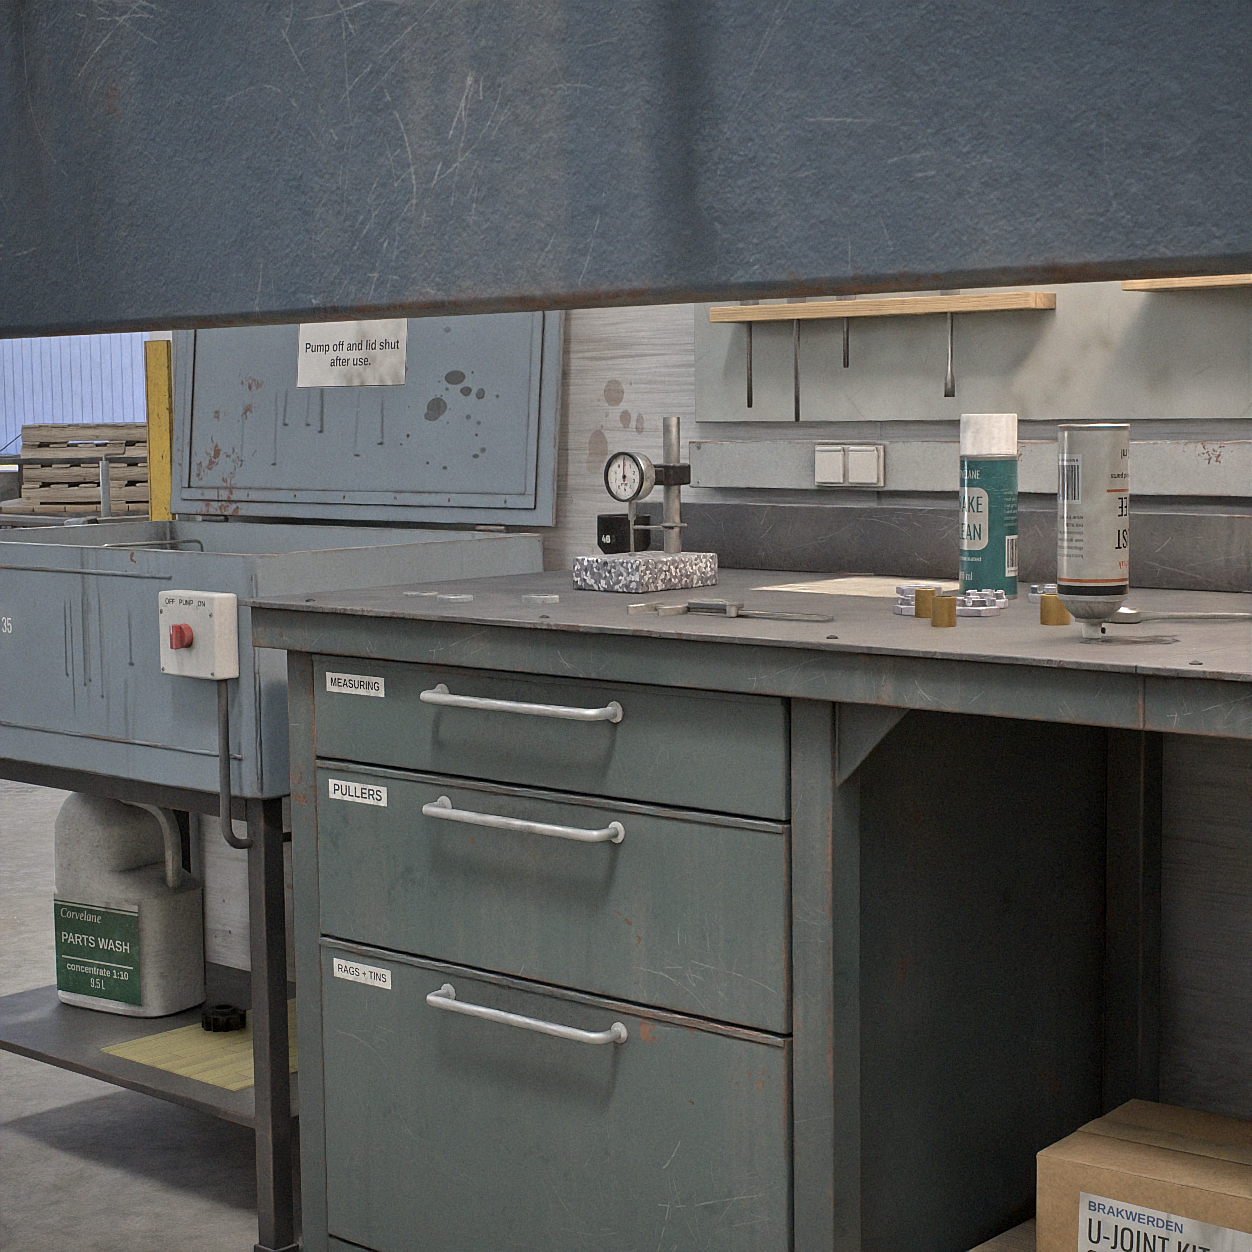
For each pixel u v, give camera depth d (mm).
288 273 489
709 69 408
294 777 2733
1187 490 2667
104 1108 3693
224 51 497
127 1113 3665
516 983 2498
